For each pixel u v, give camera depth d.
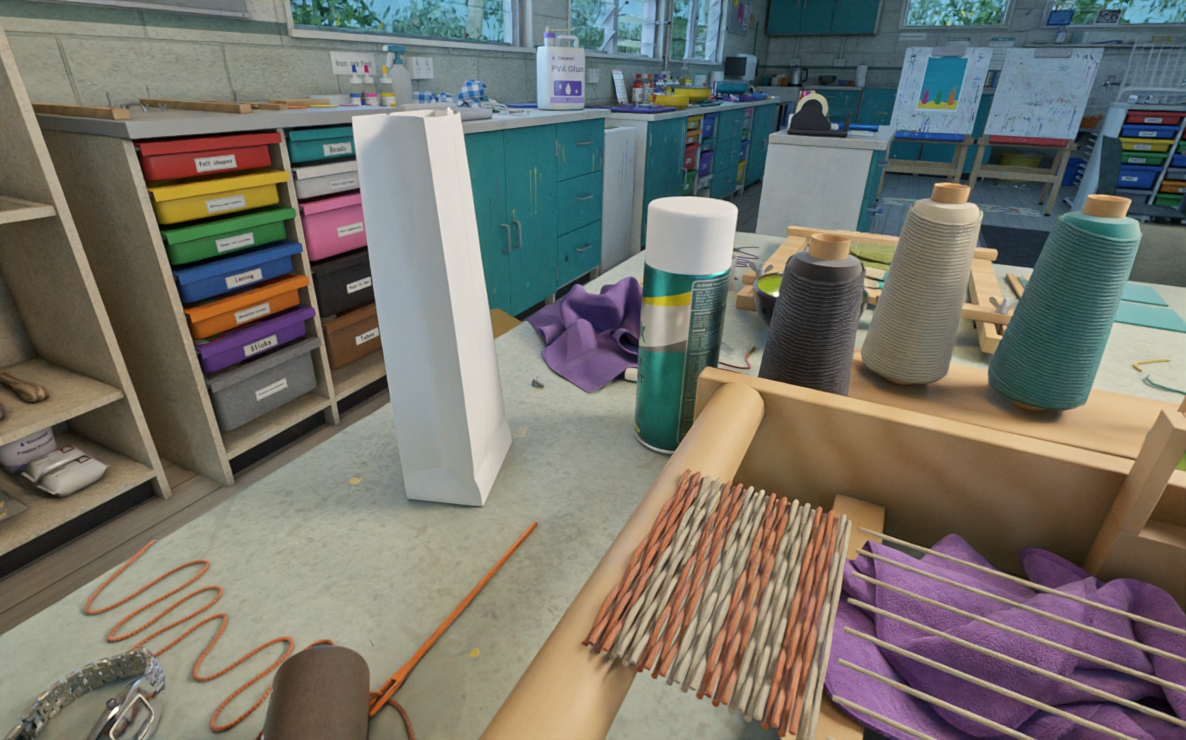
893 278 0.501
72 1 1.376
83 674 0.279
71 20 1.394
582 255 2.791
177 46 1.600
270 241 1.464
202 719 0.272
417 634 0.315
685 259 0.398
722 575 0.238
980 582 0.305
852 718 0.250
